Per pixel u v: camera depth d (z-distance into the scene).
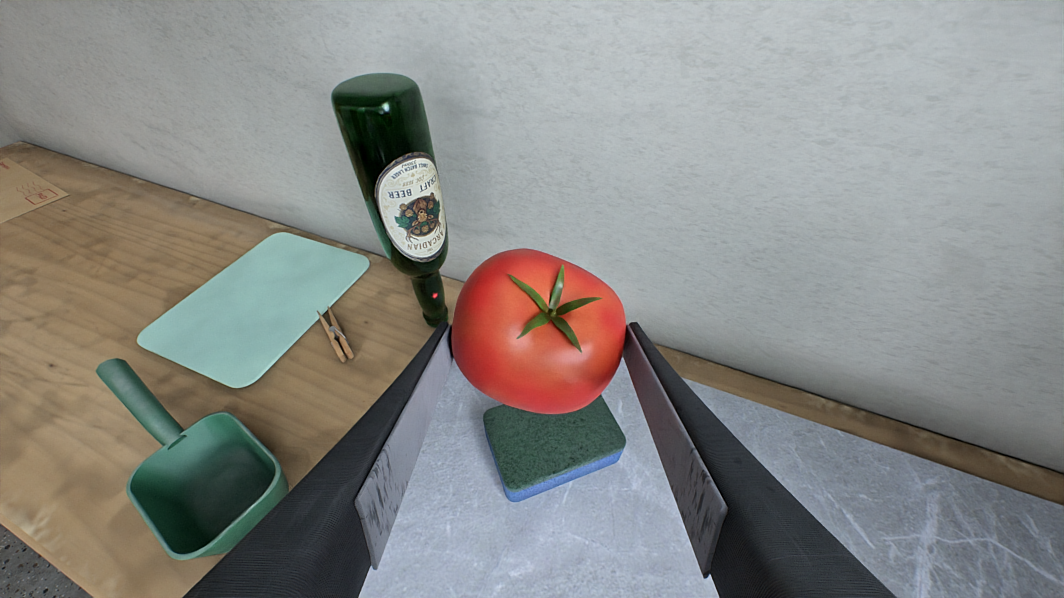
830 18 0.188
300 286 0.439
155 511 0.259
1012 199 0.207
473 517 0.283
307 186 0.447
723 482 0.074
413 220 0.286
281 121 0.391
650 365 0.117
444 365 0.136
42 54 0.479
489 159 0.322
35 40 0.464
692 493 0.082
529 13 0.238
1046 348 0.251
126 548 0.275
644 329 0.387
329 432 0.330
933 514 0.283
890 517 0.282
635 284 0.352
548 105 0.272
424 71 0.291
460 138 0.319
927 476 0.301
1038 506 0.286
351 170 0.399
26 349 0.388
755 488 0.072
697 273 0.317
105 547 0.275
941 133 0.200
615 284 0.361
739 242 0.285
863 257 0.257
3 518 0.288
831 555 0.060
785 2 0.190
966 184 0.210
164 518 0.259
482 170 0.333
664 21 0.214
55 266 0.469
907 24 0.179
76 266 0.469
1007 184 0.204
